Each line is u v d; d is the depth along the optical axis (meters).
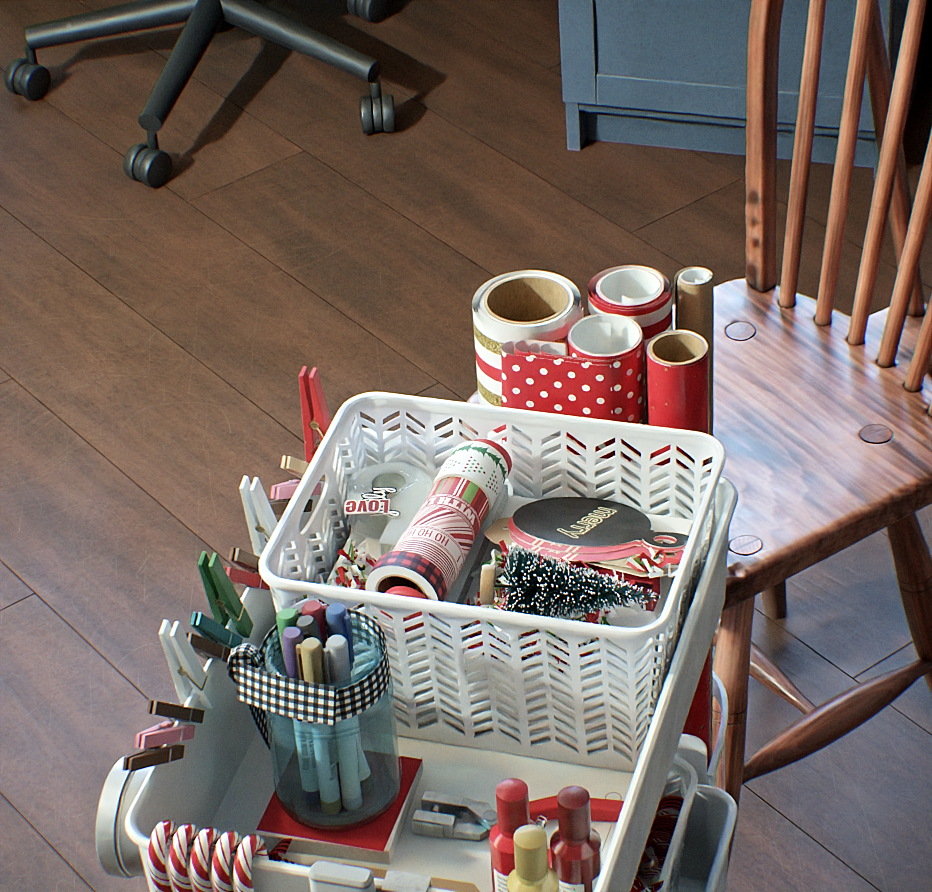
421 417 1.855
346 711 1.640
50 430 3.225
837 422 2.429
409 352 3.308
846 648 2.851
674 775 2.047
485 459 1.808
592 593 1.677
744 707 2.350
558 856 1.610
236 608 1.719
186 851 1.578
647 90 3.538
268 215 3.565
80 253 3.519
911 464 2.376
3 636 2.941
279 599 1.728
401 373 3.275
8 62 3.920
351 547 1.822
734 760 2.364
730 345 2.525
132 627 2.940
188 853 1.586
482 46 3.880
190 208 3.589
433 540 1.739
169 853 1.591
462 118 3.729
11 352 3.355
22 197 3.633
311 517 1.800
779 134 3.582
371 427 1.868
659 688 1.720
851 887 2.590
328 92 3.804
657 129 3.628
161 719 2.825
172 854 1.575
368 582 1.729
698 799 2.013
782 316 2.553
